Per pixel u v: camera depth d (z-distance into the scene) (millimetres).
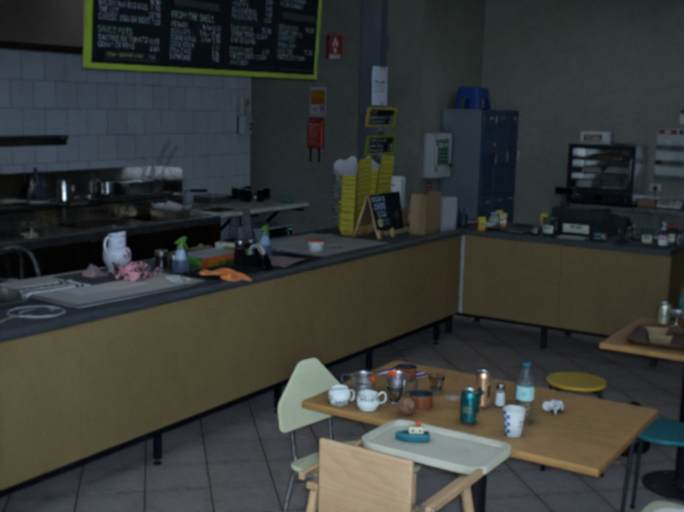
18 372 3851
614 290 6700
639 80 9355
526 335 7601
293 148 10027
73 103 7179
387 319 6440
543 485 4568
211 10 5689
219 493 4381
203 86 8400
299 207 8519
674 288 6643
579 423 3239
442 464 2786
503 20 10049
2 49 6598
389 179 7039
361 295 6111
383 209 6715
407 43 9141
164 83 7982
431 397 3349
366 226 6797
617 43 9428
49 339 3969
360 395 3315
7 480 3862
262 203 8462
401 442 2970
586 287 6809
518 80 10038
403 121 9268
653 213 8895
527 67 9967
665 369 6693
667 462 4909
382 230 6652
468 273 7310
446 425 3185
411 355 6902
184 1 5490
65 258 6312
